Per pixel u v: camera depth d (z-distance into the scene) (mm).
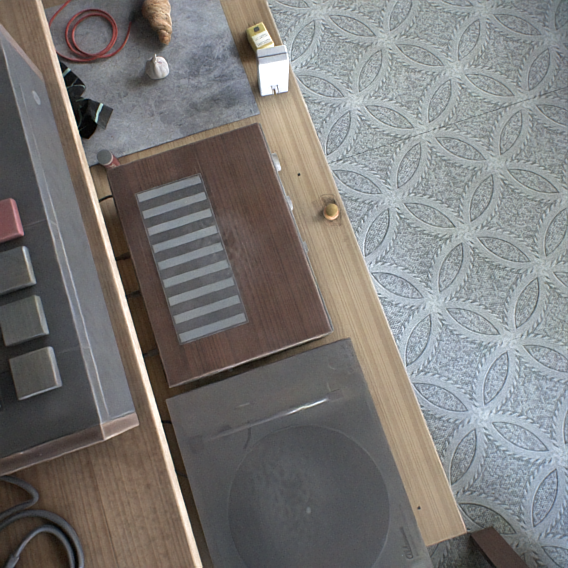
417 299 1852
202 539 911
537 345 1818
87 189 464
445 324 1834
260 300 848
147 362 969
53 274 358
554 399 1783
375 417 947
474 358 1811
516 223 1901
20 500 416
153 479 418
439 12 2065
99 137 1050
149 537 410
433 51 2033
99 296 425
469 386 1793
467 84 2006
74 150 471
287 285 852
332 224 1016
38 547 409
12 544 410
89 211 461
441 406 1782
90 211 461
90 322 382
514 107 1986
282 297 848
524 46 2034
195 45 1087
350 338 974
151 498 415
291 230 869
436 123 1977
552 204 1913
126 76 1075
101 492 416
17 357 340
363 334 975
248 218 874
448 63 2023
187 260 860
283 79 1018
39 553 408
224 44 1086
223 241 867
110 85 1071
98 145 1047
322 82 2013
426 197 1922
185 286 852
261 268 858
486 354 1813
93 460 421
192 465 934
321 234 1012
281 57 957
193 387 960
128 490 417
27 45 492
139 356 443
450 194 1924
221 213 876
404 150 1957
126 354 437
